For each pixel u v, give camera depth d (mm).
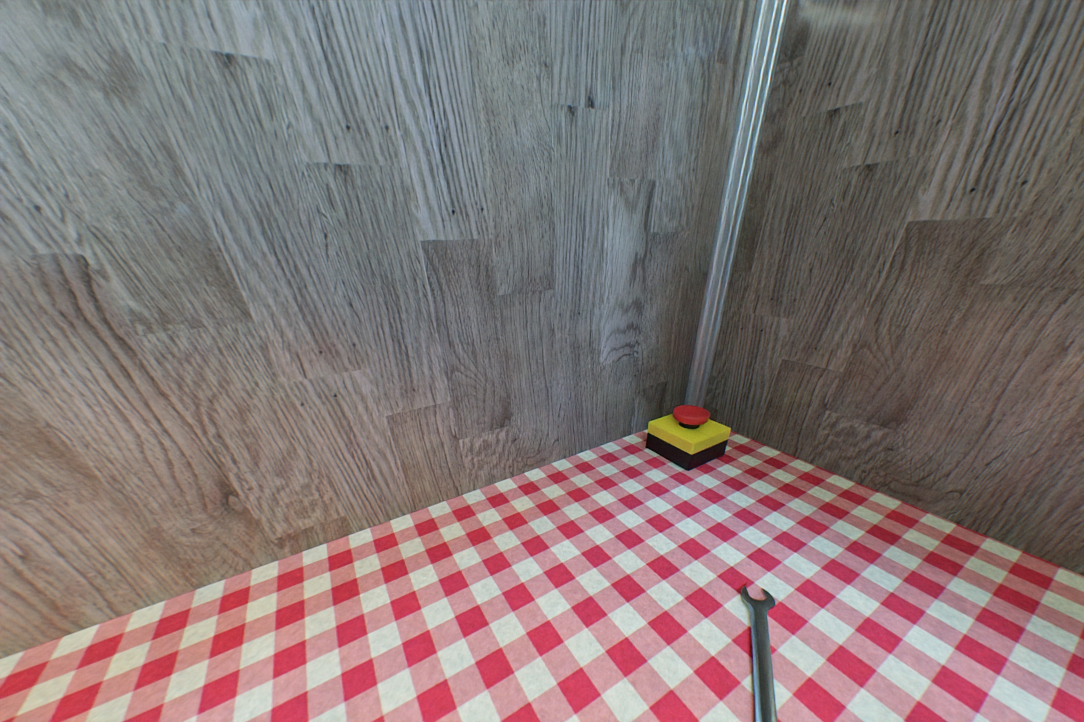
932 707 217
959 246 294
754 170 400
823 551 325
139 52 184
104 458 245
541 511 386
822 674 235
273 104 214
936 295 313
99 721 226
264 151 221
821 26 321
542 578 310
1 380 208
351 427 320
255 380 269
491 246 313
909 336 336
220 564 314
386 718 222
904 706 218
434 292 306
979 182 276
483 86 261
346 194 249
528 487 425
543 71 276
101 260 207
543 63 274
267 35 202
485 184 290
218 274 234
